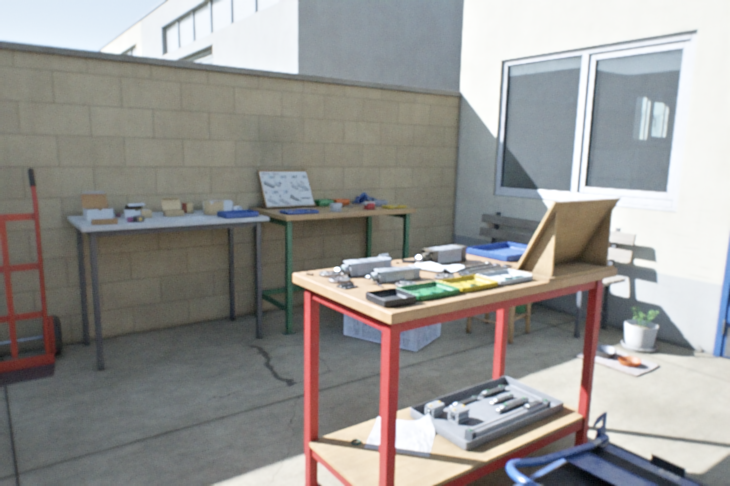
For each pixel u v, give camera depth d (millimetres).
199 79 3918
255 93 4181
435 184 5421
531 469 2324
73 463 2299
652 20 3865
